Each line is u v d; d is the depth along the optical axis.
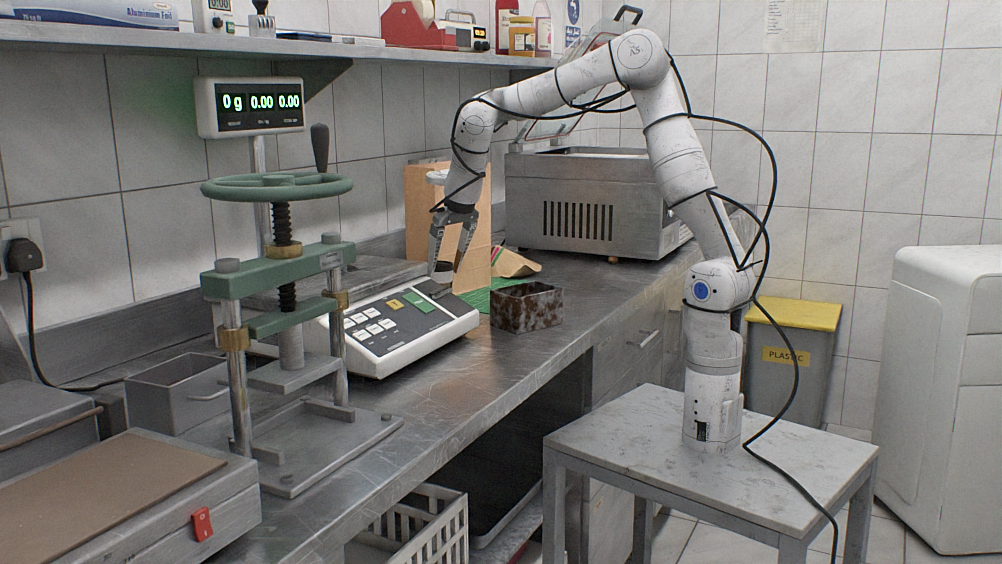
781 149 3.135
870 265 3.076
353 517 0.918
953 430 2.234
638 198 2.115
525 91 1.418
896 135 2.937
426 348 1.388
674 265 2.143
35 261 1.196
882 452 2.574
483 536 1.476
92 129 1.326
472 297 1.817
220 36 1.246
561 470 1.419
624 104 3.390
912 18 2.832
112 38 1.080
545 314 1.584
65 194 1.296
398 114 2.110
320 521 0.885
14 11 0.999
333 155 1.889
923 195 2.939
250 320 0.987
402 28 1.888
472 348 1.470
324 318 1.309
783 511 1.159
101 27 1.064
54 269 1.293
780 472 1.269
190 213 1.528
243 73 1.610
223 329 0.934
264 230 1.534
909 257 2.418
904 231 2.995
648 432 1.428
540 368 1.371
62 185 1.290
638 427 1.449
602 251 2.197
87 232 1.338
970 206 2.876
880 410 2.579
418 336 1.378
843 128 3.014
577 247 2.229
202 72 1.517
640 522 1.711
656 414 1.506
